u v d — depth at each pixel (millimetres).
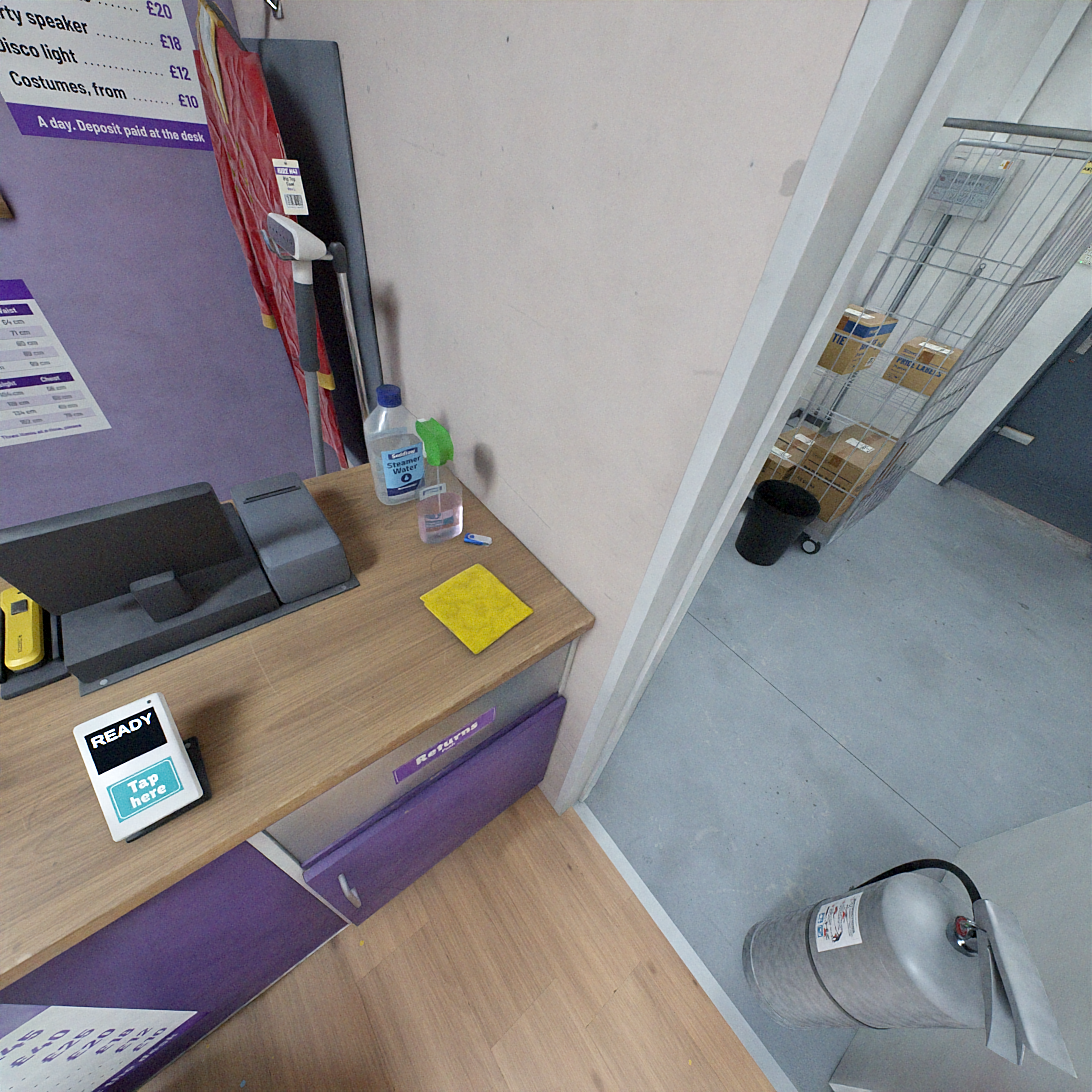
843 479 2258
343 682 656
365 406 1038
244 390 1601
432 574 827
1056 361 2703
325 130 929
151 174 1176
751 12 340
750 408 483
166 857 488
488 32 535
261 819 526
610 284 528
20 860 472
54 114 1035
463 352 841
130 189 1169
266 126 842
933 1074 846
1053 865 1058
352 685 655
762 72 347
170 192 1215
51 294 1193
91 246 1186
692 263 443
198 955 685
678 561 638
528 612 775
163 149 1164
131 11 1017
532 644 744
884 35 292
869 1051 1021
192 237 1292
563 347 627
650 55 405
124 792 476
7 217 1071
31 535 474
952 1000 709
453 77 606
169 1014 746
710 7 358
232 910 666
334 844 750
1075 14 2133
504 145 579
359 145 866
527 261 622
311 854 726
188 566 626
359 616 742
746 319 422
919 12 287
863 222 392
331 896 831
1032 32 2264
